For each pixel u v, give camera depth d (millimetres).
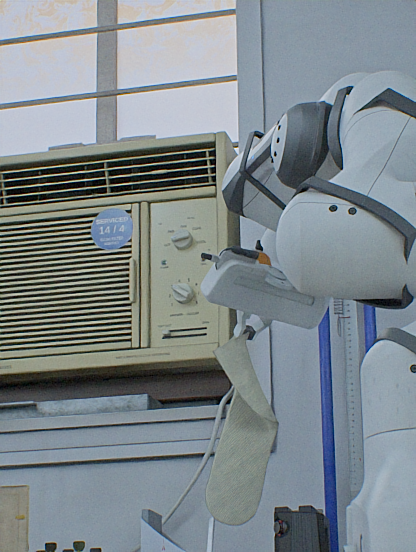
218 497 2221
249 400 2229
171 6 3158
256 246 2322
